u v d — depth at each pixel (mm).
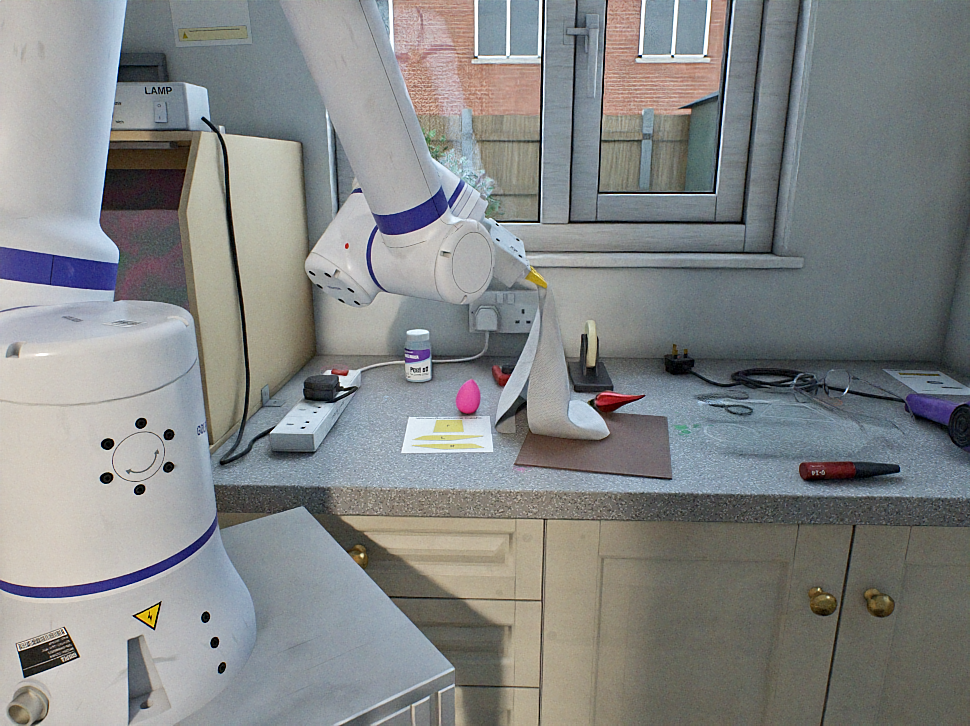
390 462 926
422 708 542
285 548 724
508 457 942
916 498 831
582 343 1281
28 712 456
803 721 973
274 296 1192
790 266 1353
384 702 518
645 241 1419
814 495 836
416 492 854
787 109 1345
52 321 481
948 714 962
